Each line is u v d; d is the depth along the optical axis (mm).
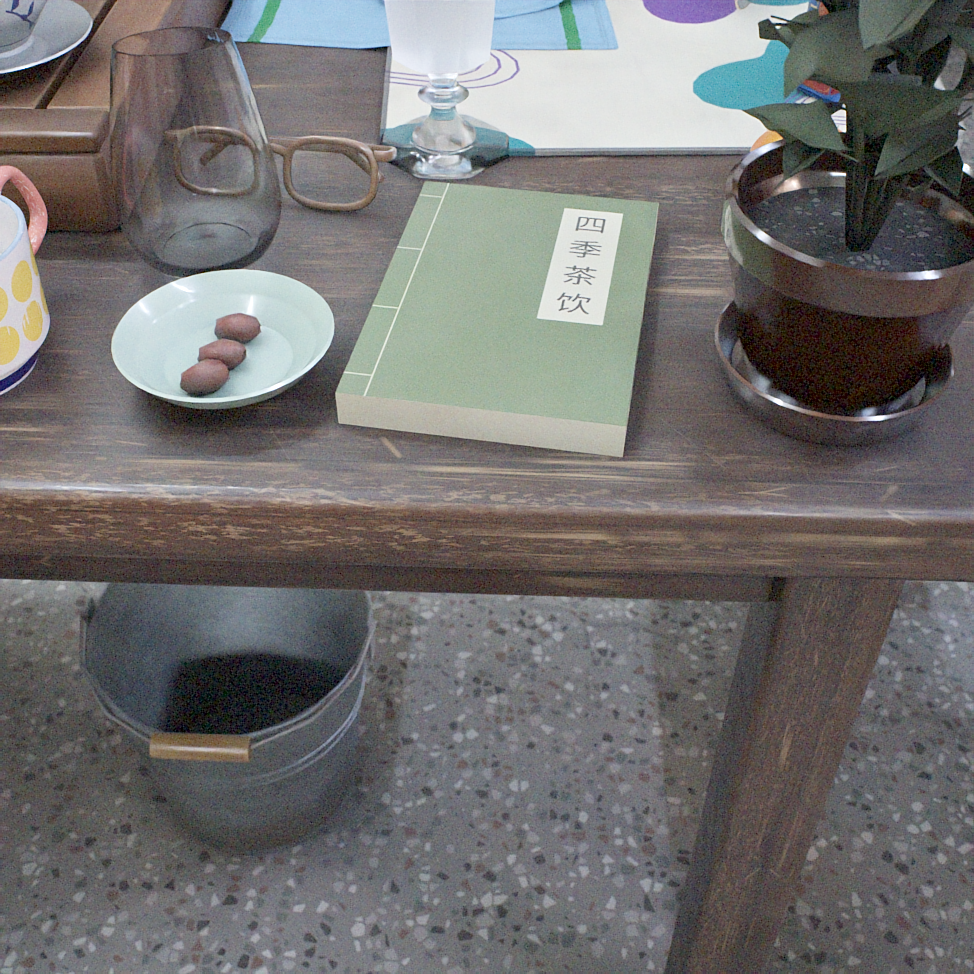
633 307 597
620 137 752
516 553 545
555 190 713
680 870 1187
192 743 1004
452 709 1326
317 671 1287
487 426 548
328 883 1177
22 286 552
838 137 447
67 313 625
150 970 1113
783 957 1122
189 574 651
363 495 529
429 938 1137
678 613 1424
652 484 533
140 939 1135
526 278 615
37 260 661
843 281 479
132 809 1235
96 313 625
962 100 449
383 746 1291
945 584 1455
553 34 860
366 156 677
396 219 690
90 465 542
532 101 787
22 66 654
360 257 662
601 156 742
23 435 557
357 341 578
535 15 884
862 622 628
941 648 1385
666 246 670
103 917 1150
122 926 1144
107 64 696
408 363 565
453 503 528
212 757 1004
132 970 1113
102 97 666
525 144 746
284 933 1140
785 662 653
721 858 794
